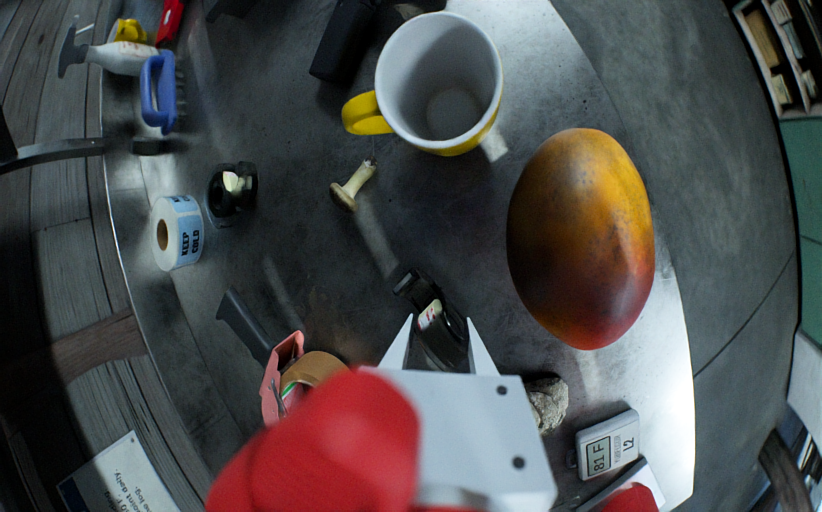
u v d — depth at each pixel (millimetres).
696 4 573
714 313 855
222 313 352
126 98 419
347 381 59
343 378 61
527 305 213
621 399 277
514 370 308
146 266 407
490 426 123
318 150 326
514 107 262
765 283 692
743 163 675
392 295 331
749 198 689
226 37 336
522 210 197
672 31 696
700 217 829
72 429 226
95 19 340
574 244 167
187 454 419
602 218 158
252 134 348
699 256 856
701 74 687
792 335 566
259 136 345
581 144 170
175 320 432
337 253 341
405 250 318
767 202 626
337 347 364
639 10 737
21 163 130
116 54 280
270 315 386
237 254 387
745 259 747
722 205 772
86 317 318
